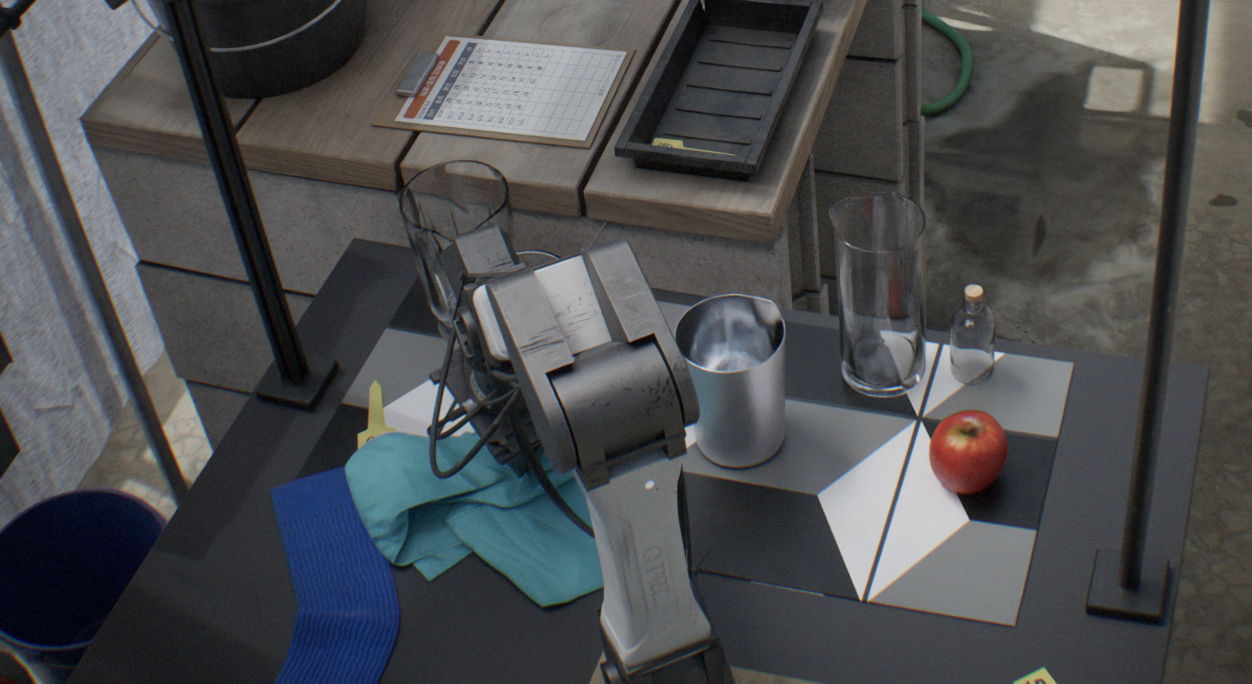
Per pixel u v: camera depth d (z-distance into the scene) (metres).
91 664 1.379
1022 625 1.357
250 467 1.556
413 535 1.476
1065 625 1.352
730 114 1.793
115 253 2.398
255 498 1.525
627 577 1.115
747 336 1.530
